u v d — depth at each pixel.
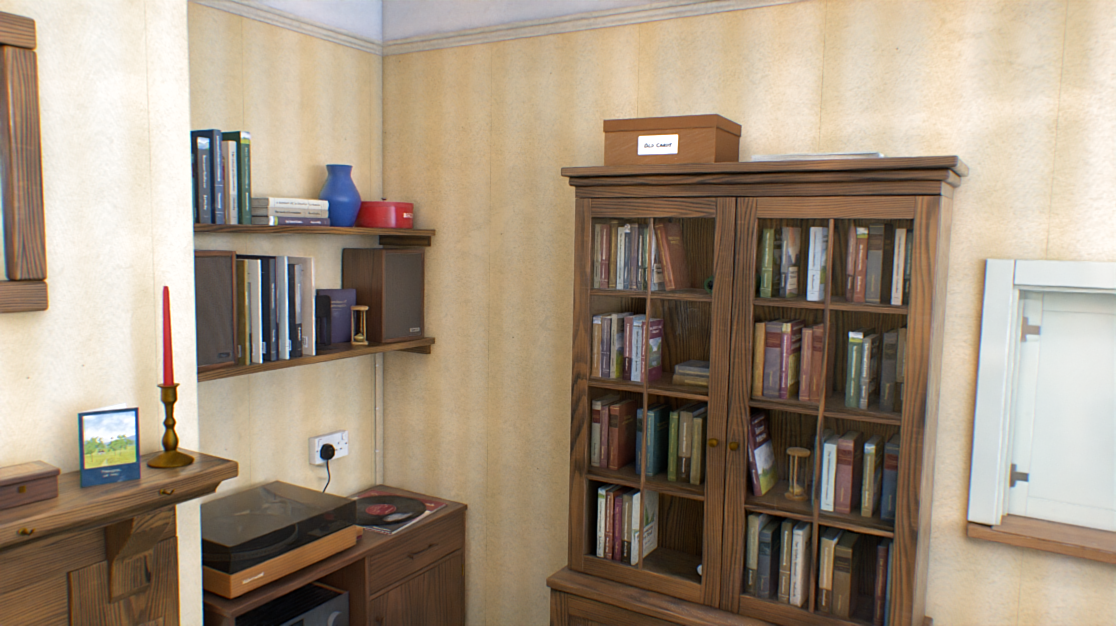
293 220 2.344
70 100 1.641
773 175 1.896
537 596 2.716
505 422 2.729
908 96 2.015
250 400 2.502
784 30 2.158
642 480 2.155
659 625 2.076
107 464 1.610
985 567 2.008
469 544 2.851
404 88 2.843
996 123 1.922
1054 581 1.934
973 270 1.971
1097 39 1.810
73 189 1.657
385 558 2.458
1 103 1.524
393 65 2.861
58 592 1.639
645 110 2.380
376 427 2.984
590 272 2.191
